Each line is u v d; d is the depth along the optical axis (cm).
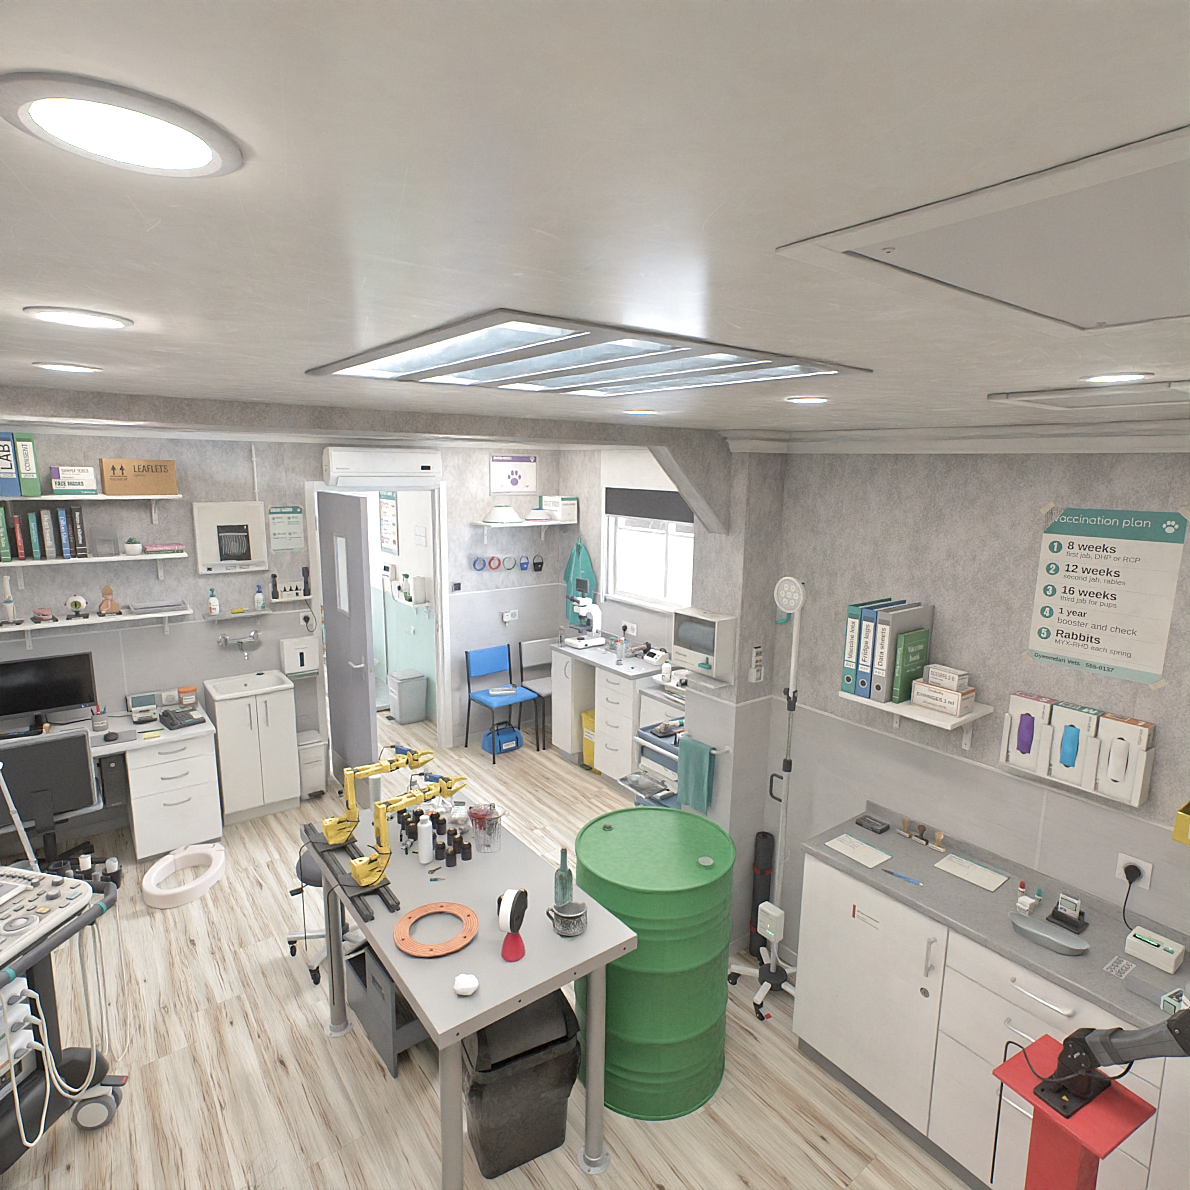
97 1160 236.5
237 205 41.5
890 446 265.0
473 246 48.4
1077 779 221.4
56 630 408.3
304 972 320.0
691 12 23.2
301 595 480.3
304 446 474.3
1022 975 205.9
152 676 440.2
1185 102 28.8
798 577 306.6
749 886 336.5
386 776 520.6
